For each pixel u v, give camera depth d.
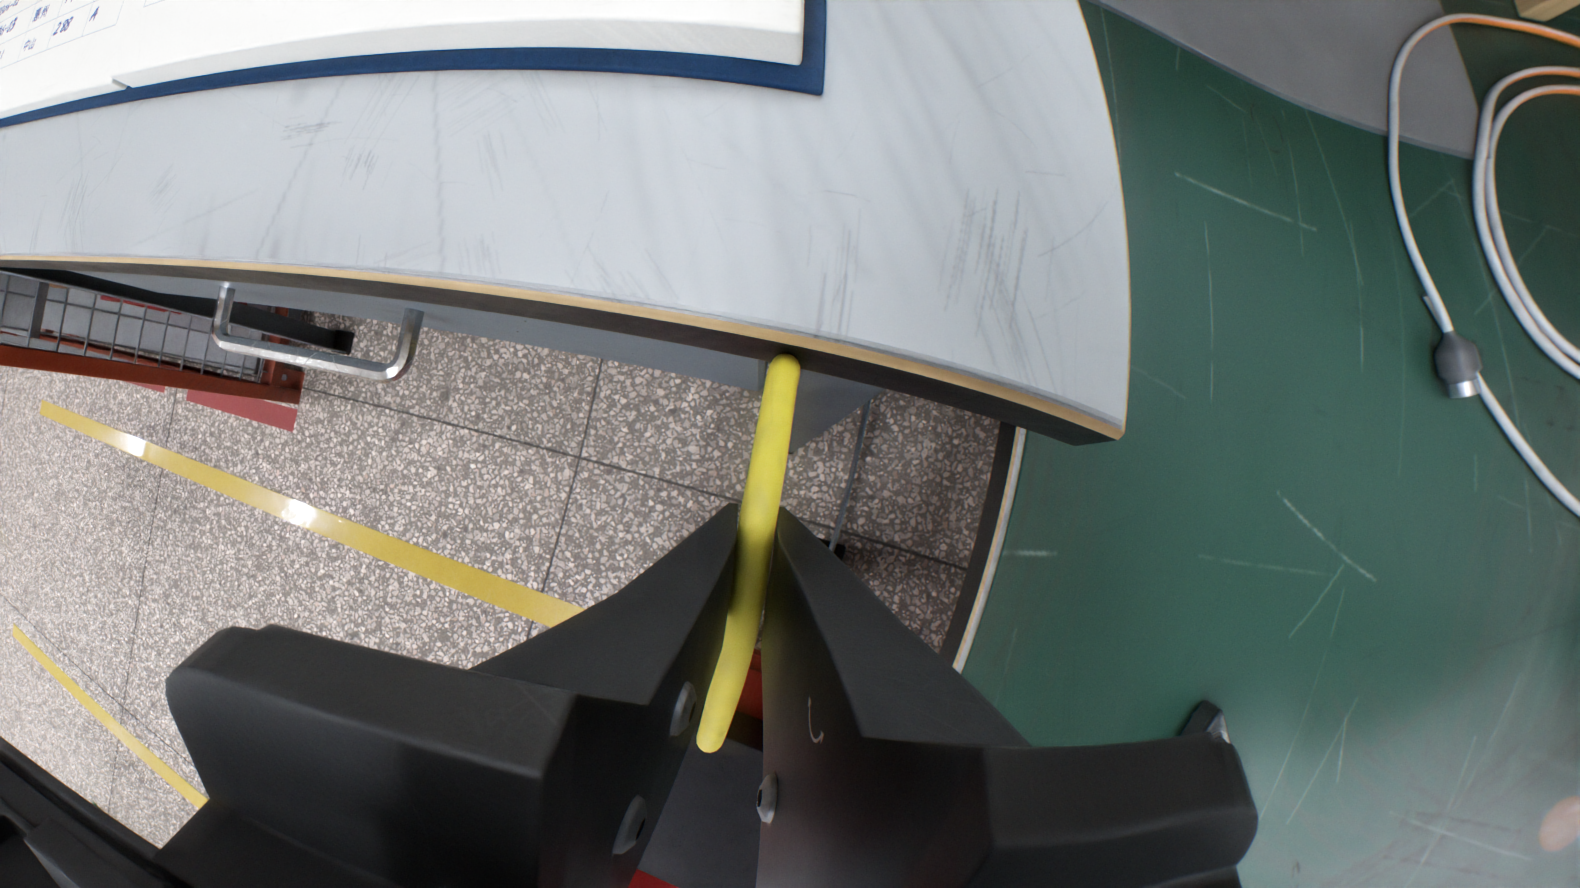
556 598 0.994
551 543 1.007
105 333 1.660
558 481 1.004
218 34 0.153
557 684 0.051
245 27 0.146
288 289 0.302
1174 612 0.064
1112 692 0.086
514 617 1.042
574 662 0.054
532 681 0.052
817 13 0.072
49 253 0.230
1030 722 0.114
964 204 0.060
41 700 2.087
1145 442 0.085
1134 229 0.080
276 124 0.155
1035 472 0.124
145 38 0.175
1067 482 0.114
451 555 1.128
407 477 1.195
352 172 0.139
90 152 0.215
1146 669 0.073
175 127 0.183
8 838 0.064
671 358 0.215
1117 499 0.096
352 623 1.262
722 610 0.071
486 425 1.093
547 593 1.006
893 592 0.648
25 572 2.162
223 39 0.151
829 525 0.720
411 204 0.129
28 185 0.247
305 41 0.134
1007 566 0.131
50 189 0.233
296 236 0.149
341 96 0.141
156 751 1.661
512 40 0.107
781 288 0.082
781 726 0.058
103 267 0.229
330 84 0.144
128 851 0.058
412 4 0.114
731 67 0.083
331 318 1.324
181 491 1.614
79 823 0.062
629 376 0.929
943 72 0.059
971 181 0.059
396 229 0.131
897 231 0.069
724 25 0.076
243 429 1.479
